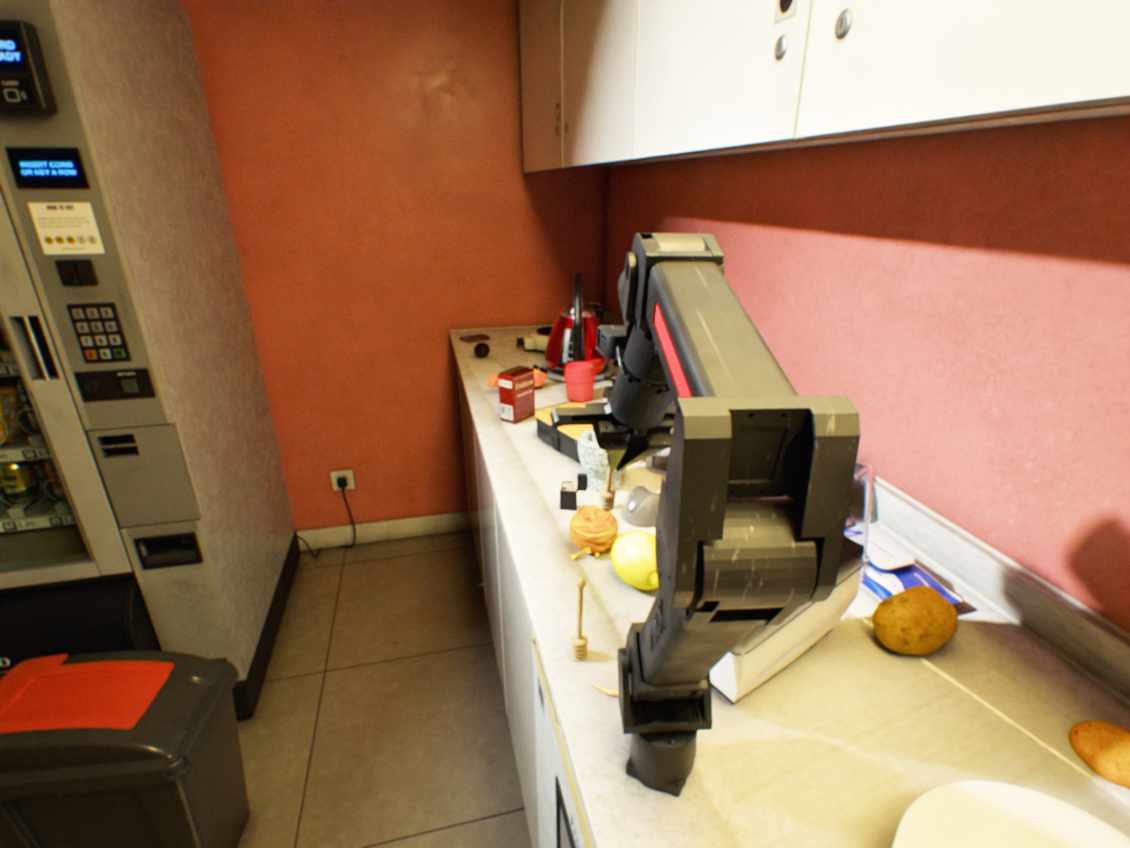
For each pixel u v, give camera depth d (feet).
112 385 4.131
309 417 7.479
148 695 3.763
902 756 1.902
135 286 3.962
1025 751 1.921
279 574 6.728
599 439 1.927
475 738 5.357
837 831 1.678
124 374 4.123
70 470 4.282
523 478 3.719
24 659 4.469
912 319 2.949
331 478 7.827
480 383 5.513
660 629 1.374
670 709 1.814
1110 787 1.803
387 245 6.946
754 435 0.960
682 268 1.394
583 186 7.250
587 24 4.063
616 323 7.289
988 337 2.558
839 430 0.913
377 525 8.237
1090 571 2.243
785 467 1.036
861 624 2.483
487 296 7.467
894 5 1.567
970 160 2.557
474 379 5.627
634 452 2.070
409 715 5.586
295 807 4.746
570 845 2.190
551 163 5.466
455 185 6.884
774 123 2.129
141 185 4.198
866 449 3.358
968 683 2.186
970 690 2.155
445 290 7.309
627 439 2.125
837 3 1.768
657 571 1.133
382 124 6.465
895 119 1.602
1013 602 2.500
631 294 1.565
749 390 0.987
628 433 2.000
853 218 3.275
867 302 3.237
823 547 0.976
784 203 3.870
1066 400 2.267
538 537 3.093
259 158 6.299
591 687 2.163
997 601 2.573
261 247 6.623
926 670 2.245
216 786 4.056
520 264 7.419
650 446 1.978
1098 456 2.176
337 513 8.067
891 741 1.953
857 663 2.277
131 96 4.175
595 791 1.787
